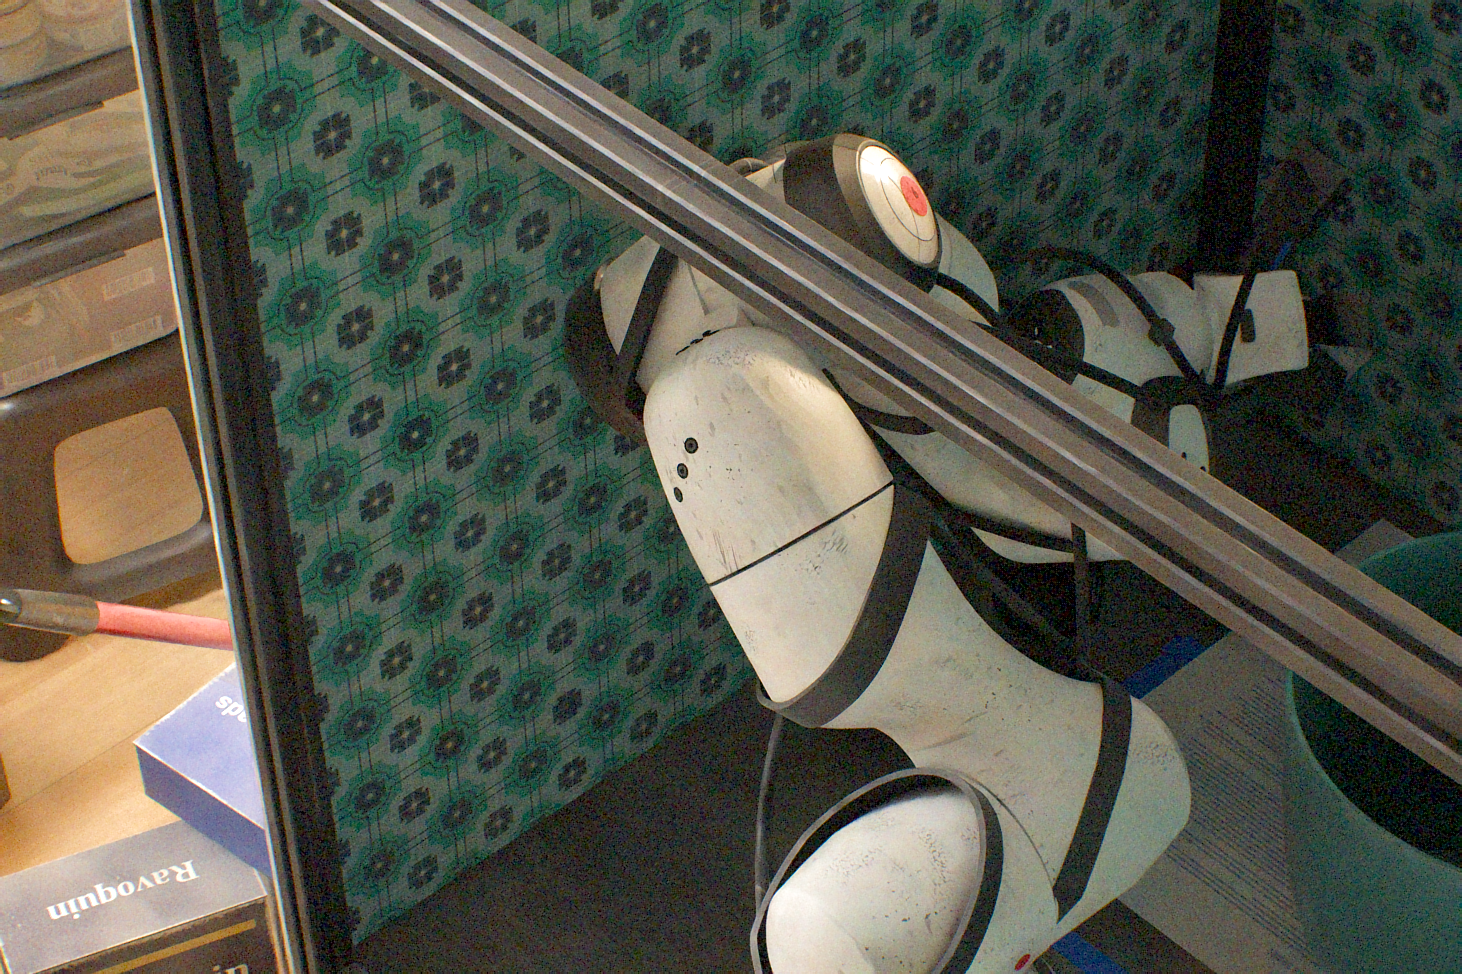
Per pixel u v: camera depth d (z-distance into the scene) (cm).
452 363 179.0
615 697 207.2
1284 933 199.9
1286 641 104.1
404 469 180.6
